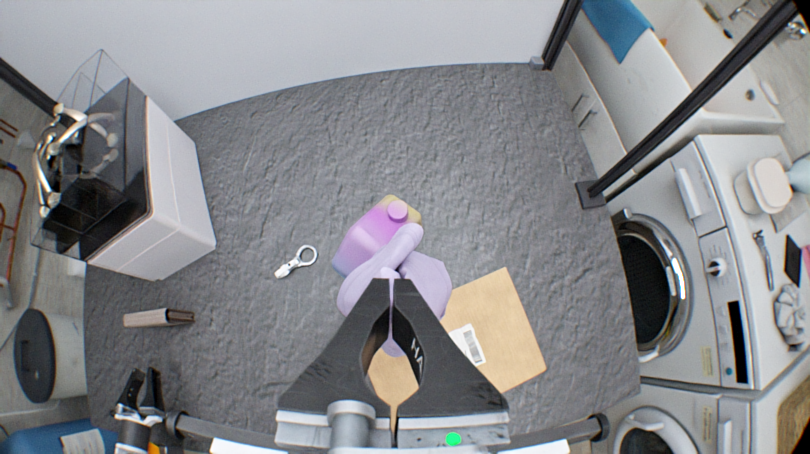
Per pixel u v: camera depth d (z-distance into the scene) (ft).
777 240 1.317
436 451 0.256
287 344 1.772
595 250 1.855
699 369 1.682
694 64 2.487
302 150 2.154
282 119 2.248
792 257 1.233
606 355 1.647
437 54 2.223
